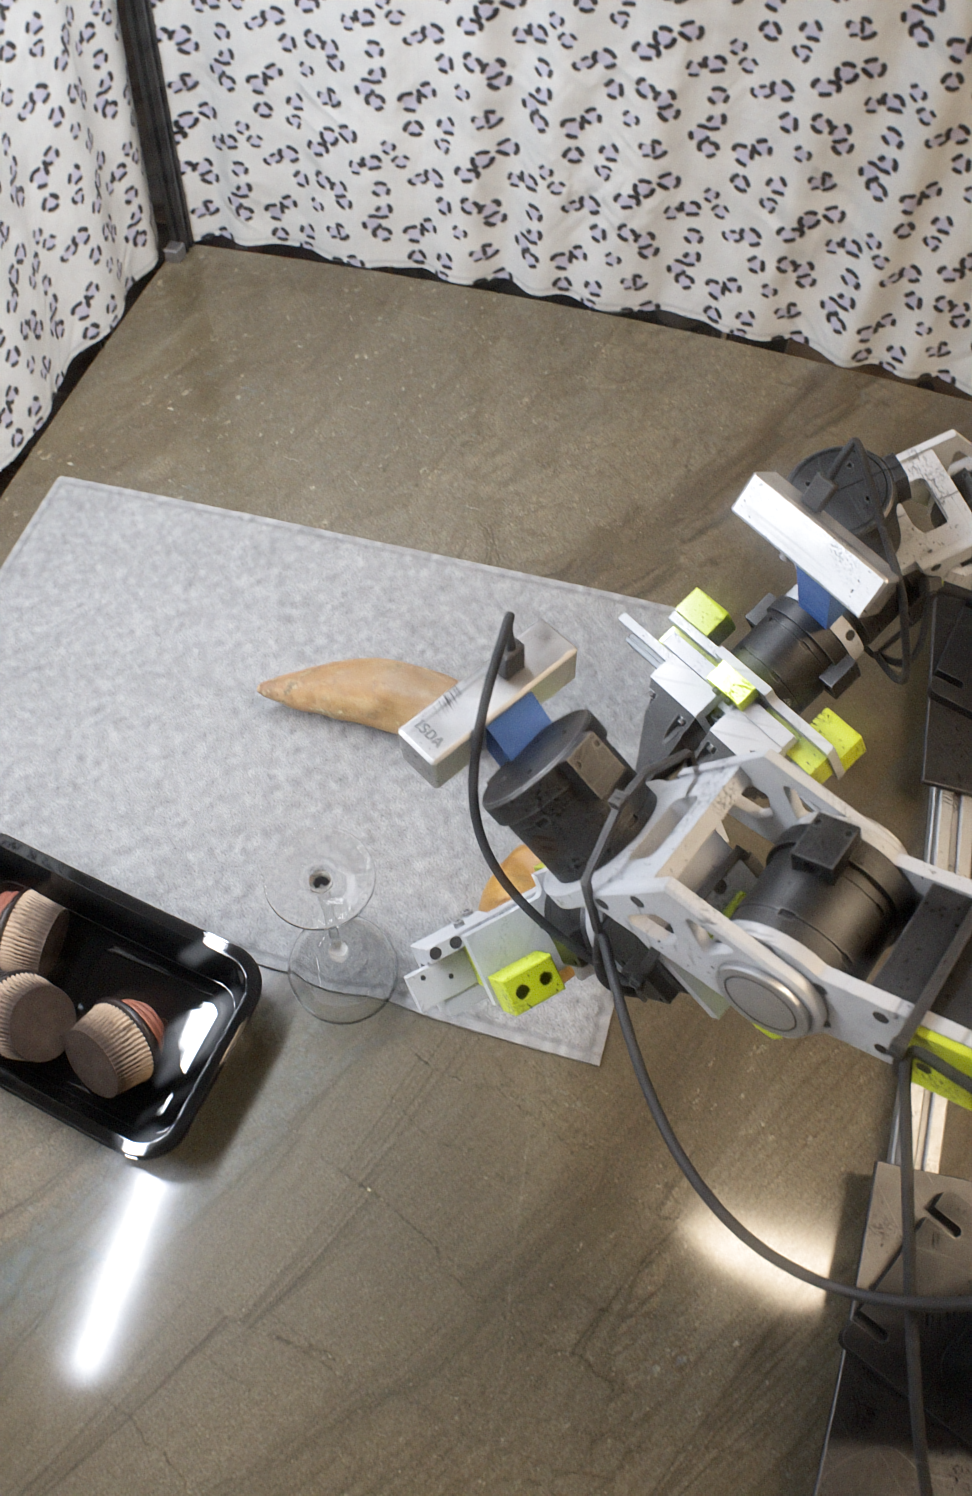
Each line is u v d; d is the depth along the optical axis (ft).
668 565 3.357
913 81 2.931
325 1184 2.461
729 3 2.907
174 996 2.670
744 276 3.694
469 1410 2.220
